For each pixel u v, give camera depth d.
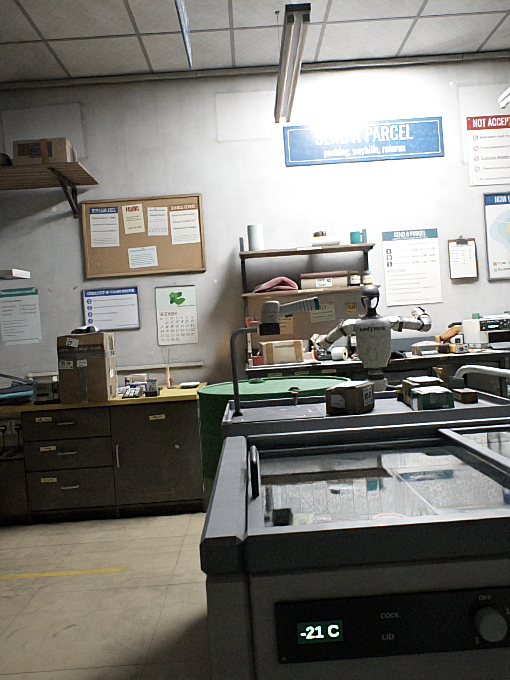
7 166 3.693
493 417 1.403
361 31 3.834
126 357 4.259
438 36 3.975
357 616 0.656
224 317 4.265
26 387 3.834
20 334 4.248
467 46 4.151
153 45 3.830
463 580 0.663
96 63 4.024
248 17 3.568
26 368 4.252
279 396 1.886
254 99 4.255
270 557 0.656
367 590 0.662
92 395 3.368
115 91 4.243
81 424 3.467
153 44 3.817
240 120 4.255
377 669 0.663
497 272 4.276
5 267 4.245
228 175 4.257
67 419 3.465
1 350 4.249
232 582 0.660
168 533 3.166
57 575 2.692
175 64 4.119
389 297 4.272
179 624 2.158
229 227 4.260
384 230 4.273
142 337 4.259
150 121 4.248
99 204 4.237
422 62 4.256
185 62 4.099
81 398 3.367
